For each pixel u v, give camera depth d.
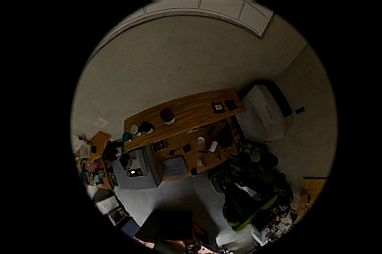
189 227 0.535
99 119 0.170
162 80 0.284
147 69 0.192
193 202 1.109
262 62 0.308
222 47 0.209
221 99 0.505
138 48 0.095
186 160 0.726
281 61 0.265
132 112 0.351
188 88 0.416
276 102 0.420
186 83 0.371
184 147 0.749
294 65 0.225
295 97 0.388
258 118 0.520
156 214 0.734
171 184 1.193
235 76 0.429
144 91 0.281
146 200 0.892
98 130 0.205
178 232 0.384
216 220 0.936
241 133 0.805
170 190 1.138
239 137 0.868
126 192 0.785
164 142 0.739
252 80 0.516
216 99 0.498
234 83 0.508
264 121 0.468
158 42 0.116
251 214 0.256
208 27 0.111
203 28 0.113
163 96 0.386
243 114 0.684
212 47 0.204
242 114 0.698
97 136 0.198
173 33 0.107
